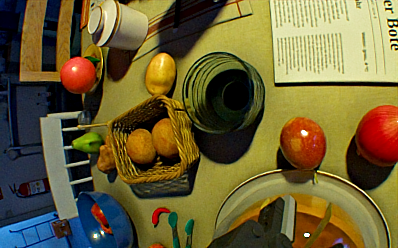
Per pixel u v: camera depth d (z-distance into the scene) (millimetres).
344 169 245
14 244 2483
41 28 547
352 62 221
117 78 505
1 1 1585
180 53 382
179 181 414
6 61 1570
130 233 470
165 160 419
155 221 454
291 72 268
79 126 435
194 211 400
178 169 349
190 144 357
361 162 231
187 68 376
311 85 262
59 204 584
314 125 225
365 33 205
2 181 1688
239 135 331
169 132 347
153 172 396
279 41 272
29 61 517
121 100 501
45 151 579
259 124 311
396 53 185
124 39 393
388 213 208
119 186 548
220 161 355
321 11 232
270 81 295
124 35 384
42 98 2206
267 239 83
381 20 189
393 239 201
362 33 207
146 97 446
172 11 383
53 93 2039
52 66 2030
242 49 313
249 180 311
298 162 230
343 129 243
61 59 605
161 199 451
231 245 65
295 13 253
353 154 237
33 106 2100
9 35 1487
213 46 342
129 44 416
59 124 626
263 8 285
